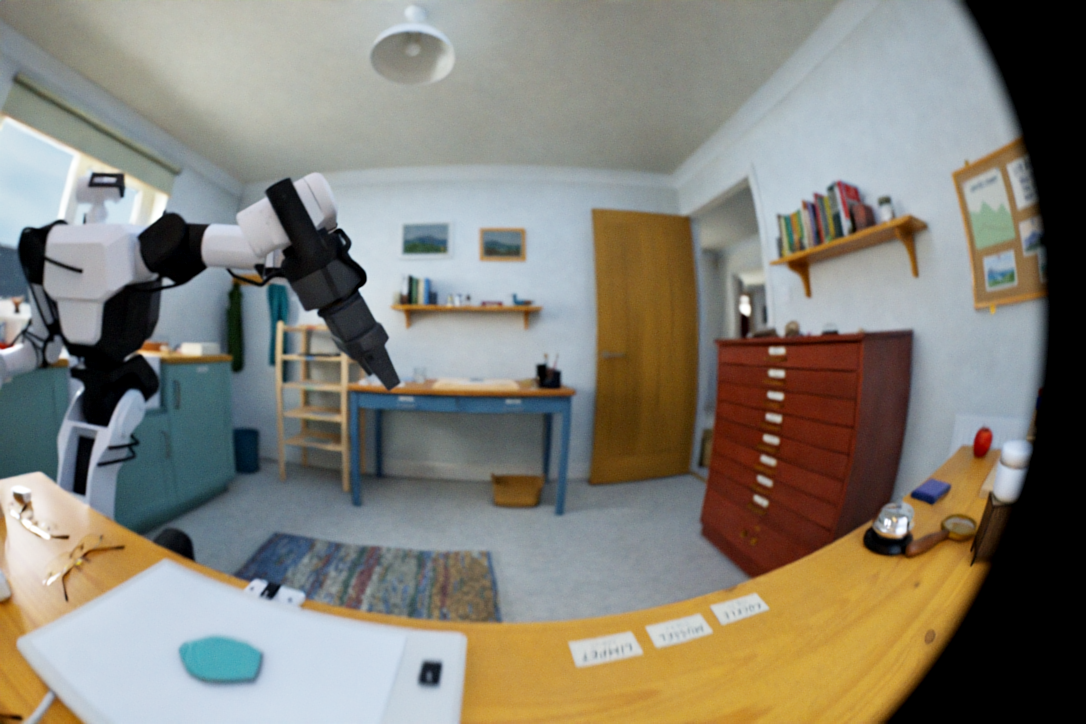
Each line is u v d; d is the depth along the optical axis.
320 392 2.764
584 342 2.590
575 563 1.378
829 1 0.523
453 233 2.764
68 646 0.081
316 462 2.703
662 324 2.391
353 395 2.109
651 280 2.425
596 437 2.358
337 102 1.880
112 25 0.884
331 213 0.449
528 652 0.219
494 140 2.327
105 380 0.594
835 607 0.122
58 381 0.882
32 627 0.083
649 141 2.102
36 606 0.109
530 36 1.343
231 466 1.994
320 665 0.166
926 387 0.465
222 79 1.519
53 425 0.830
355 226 2.852
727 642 0.163
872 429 0.574
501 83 1.714
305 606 0.273
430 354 2.701
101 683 0.071
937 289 0.433
